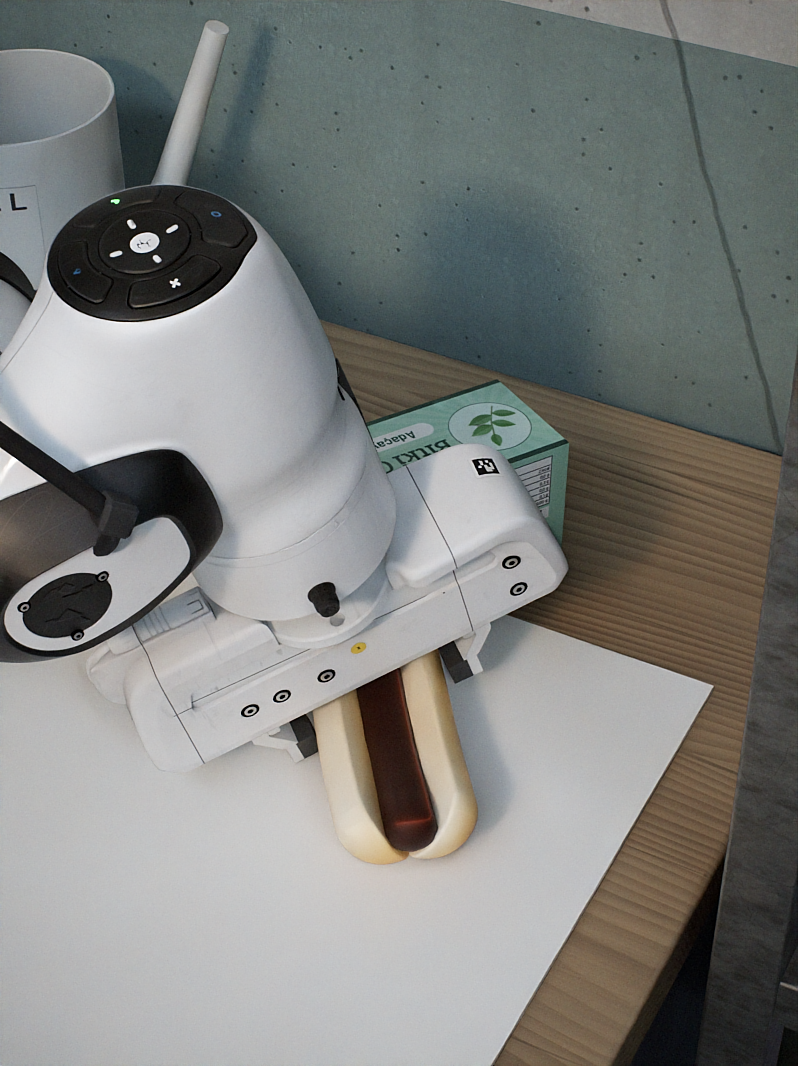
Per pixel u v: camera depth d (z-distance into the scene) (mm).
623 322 1148
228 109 1196
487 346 1206
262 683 863
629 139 1075
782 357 1109
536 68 1078
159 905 877
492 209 1146
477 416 1025
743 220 1071
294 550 765
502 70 1089
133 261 681
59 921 870
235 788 929
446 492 851
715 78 1030
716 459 1118
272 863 894
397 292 1216
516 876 887
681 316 1126
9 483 685
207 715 865
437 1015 831
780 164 1040
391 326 1234
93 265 682
